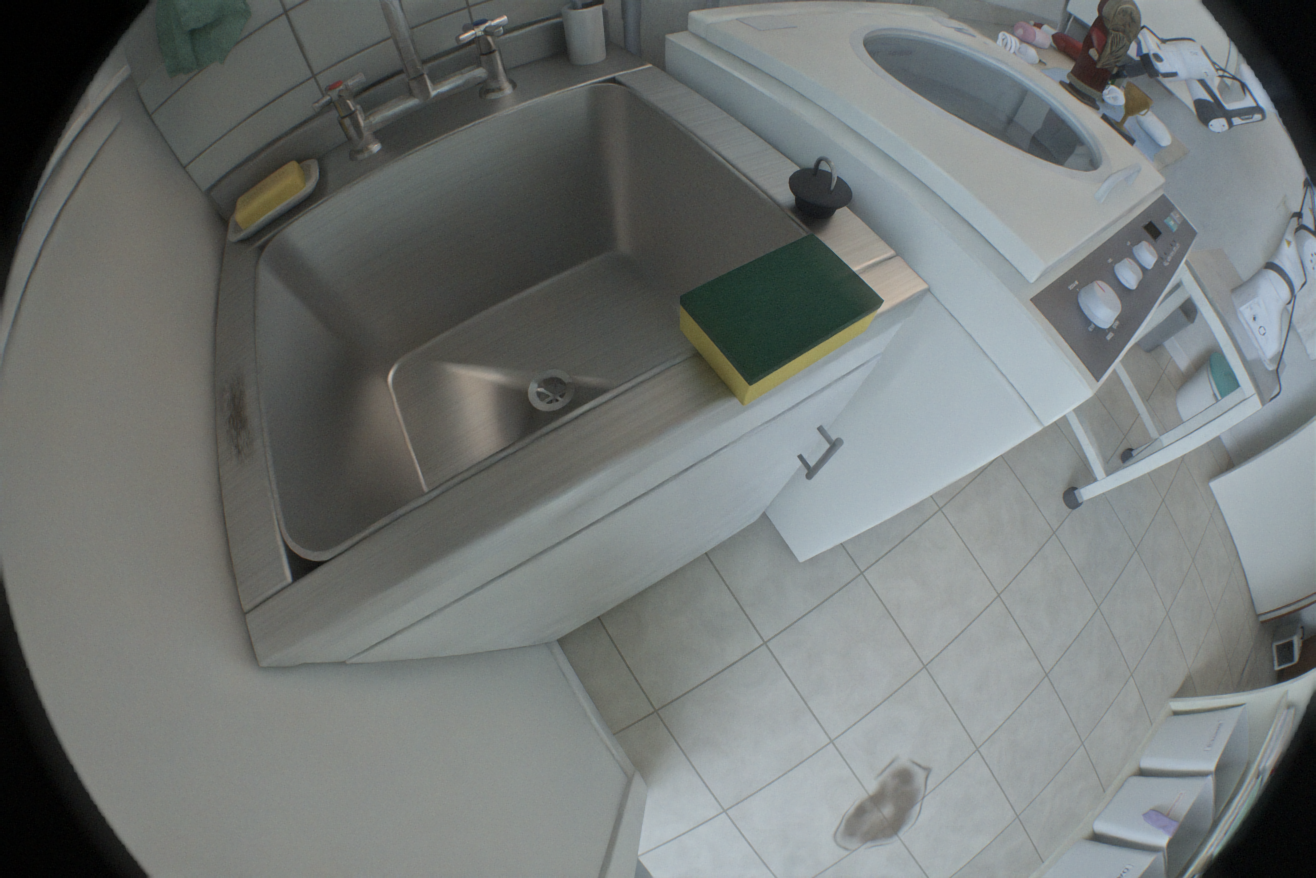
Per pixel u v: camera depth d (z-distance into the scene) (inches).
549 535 12.55
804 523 36.83
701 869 32.57
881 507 24.81
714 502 21.98
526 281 25.45
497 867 12.19
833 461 27.38
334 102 13.16
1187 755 23.97
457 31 15.65
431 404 23.26
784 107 15.19
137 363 8.04
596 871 17.98
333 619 8.99
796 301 10.66
